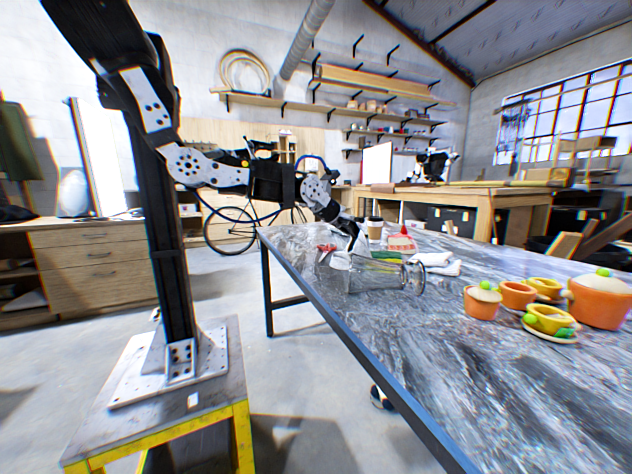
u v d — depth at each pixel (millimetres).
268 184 423
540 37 3989
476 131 5488
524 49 4289
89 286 1587
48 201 3028
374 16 4238
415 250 761
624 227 855
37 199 2984
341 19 4020
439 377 281
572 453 201
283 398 1004
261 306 1765
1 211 1507
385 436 849
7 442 842
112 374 570
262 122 3852
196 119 3469
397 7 4162
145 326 1529
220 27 3376
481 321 393
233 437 716
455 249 818
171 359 571
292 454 795
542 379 276
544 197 1679
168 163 345
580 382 272
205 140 3569
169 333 563
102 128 1688
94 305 1619
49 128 2900
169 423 455
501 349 327
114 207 1735
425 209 2394
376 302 460
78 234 1509
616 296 344
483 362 304
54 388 1066
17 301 1562
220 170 376
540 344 336
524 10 3639
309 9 2422
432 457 782
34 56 2734
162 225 513
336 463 768
